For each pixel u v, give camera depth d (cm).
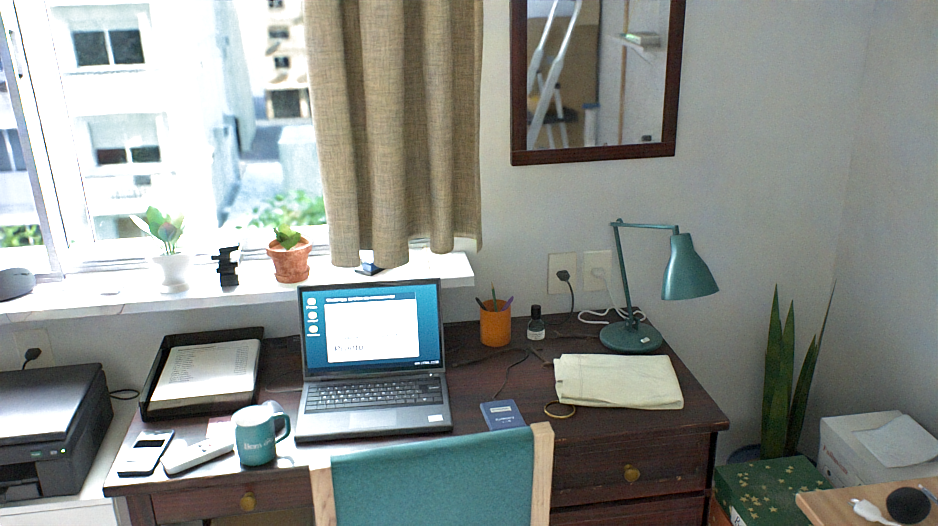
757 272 234.5
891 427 195.6
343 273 204.6
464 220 198.4
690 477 183.4
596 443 171.9
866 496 155.4
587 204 218.8
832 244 234.9
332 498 138.5
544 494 149.3
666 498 185.0
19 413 177.4
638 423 174.8
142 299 192.3
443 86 174.9
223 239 199.8
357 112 182.1
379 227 179.2
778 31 209.2
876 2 209.5
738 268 233.1
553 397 185.4
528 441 143.5
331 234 181.2
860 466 187.7
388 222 178.0
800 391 229.6
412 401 181.2
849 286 230.7
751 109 215.9
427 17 169.8
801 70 214.0
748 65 211.3
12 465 177.0
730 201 224.9
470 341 211.9
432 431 172.7
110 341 212.6
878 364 220.2
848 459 192.3
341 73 168.1
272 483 166.9
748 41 209.0
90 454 184.9
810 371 219.6
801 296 239.8
